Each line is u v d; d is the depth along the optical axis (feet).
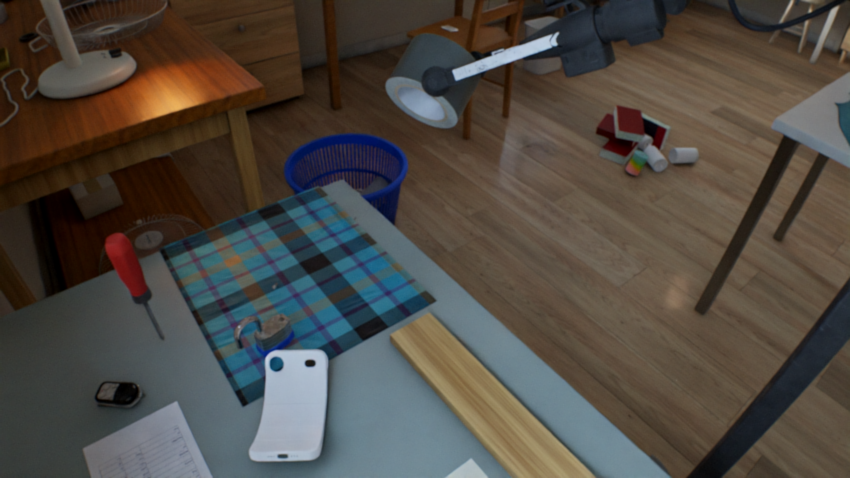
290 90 9.070
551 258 6.434
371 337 2.409
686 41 12.909
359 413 2.110
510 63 8.521
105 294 2.555
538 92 10.040
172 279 2.651
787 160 4.337
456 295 2.621
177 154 8.066
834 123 4.177
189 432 2.009
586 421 2.099
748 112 9.864
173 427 2.021
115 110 3.105
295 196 3.211
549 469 1.889
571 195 7.456
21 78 3.529
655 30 1.696
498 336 2.430
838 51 13.369
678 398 4.934
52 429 1.977
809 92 10.926
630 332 5.564
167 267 2.717
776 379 2.171
